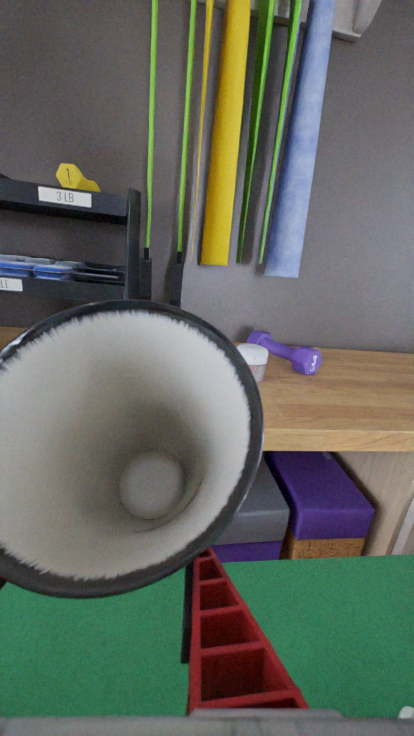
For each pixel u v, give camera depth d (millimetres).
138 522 167
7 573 64
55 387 113
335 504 556
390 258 831
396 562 395
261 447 83
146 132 658
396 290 865
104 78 619
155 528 126
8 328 719
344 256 811
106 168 670
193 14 545
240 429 98
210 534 72
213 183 634
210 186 647
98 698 246
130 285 592
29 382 103
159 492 198
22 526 81
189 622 66
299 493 574
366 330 894
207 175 702
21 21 575
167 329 115
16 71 597
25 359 99
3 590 315
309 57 561
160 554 76
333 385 575
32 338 99
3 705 238
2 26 573
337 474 642
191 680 53
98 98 628
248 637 65
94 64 609
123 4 587
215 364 111
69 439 129
